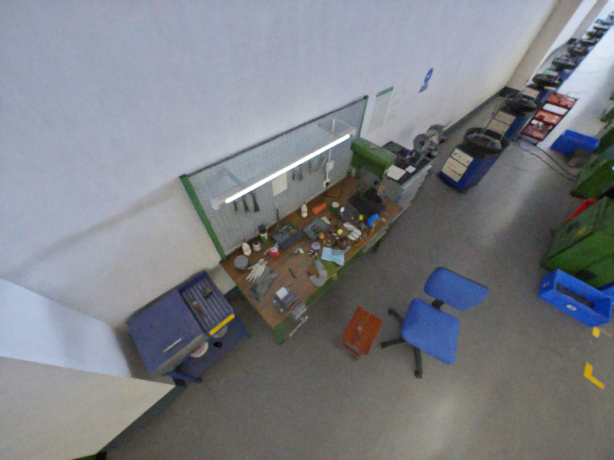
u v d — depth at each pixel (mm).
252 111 1361
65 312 1221
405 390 2113
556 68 6419
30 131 795
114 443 1720
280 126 1580
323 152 2001
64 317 1187
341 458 1817
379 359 2269
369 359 2267
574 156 4430
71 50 754
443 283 1904
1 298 914
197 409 1985
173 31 905
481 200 3777
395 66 2118
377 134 2674
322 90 1656
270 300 1761
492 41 3555
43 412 1046
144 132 1039
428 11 1976
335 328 2444
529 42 5395
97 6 738
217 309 1716
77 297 1275
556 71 6333
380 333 2424
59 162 896
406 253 3074
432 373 2205
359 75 1841
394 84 2290
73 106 833
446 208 3635
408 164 2693
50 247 1043
